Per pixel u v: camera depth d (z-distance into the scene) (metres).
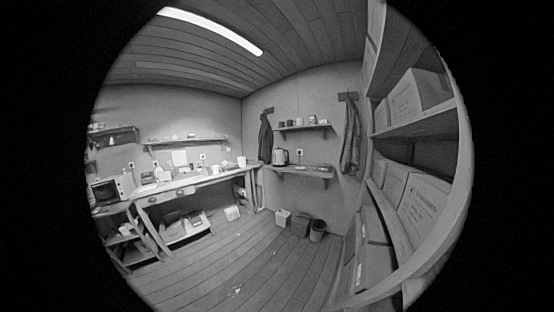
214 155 1.438
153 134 0.621
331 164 0.887
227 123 1.554
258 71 0.929
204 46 0.360
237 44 0.462
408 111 0.162
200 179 0.828
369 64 0.308
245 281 0.481
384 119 0.381
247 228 1.227
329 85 0.805
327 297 0.292
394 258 0.159
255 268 0.638
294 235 1.110
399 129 0.225
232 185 1.772
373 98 0.531
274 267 0.664
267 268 0.650
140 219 0.347
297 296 0.353
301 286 0.445
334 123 0.883
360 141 0.760
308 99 0.986
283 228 1.253
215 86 1.071
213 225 1.174
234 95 1.485
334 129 0.896
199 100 1.059
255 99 1.480
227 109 1.497
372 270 0.174
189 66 0.512
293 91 1.069
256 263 0.699
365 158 0.753
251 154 1.743
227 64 0.701
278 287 0.449
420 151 0.301
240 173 1.296
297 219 1.100
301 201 1.277
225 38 0.359
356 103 0.699
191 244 0.724
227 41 0.397
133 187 0.376
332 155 0.957
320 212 1.127
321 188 1.084
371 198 0.740
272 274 0.584
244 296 0.332
